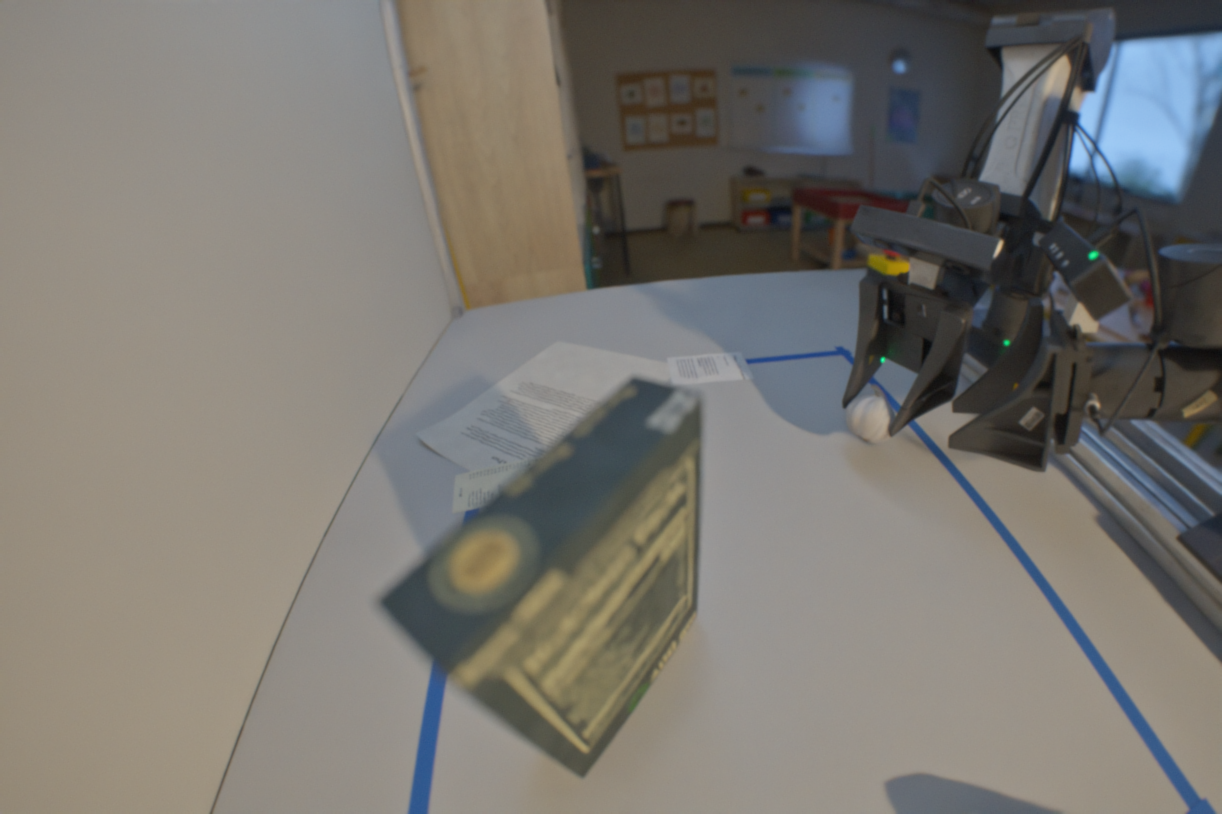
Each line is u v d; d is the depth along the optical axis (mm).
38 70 96
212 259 248
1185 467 254
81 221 138
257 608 263
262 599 271
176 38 173
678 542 198
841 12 3256
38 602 107
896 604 265
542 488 136
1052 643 208
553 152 1064
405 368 601
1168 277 148
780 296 741
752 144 4200
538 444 459
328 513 384
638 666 210
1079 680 182
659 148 4195
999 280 334
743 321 663
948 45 3370
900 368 515
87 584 134
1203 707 135
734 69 3678
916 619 252
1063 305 1179
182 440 219
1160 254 152
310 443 371
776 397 488
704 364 561
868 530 322
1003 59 253
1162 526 220
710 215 4720
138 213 176
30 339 116
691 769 201
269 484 306
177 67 181
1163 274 152
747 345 596
